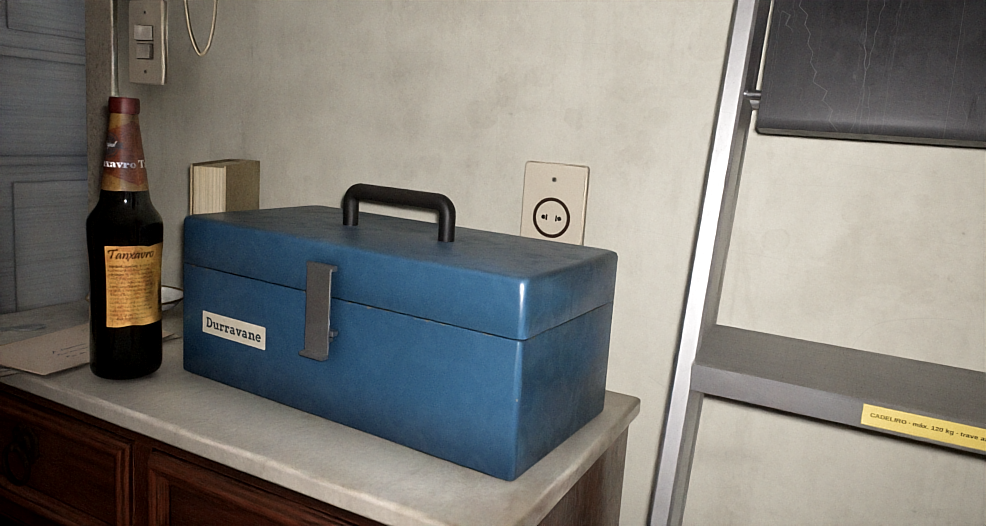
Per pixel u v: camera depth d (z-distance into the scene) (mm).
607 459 712
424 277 583
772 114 586
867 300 666
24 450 738
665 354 758
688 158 726
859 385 540
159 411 648
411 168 877
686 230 735
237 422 637
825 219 675
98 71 1100
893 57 548
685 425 602
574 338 631
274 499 593
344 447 604
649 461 779
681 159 730
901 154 642
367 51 888
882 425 522
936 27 537
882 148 648
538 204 796
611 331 783
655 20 727
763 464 724
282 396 680
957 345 638
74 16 1860
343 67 907
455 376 578
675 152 732
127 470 672
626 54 744
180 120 1048
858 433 682
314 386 658
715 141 596
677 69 722
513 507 528
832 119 566
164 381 719
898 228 649
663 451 607
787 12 582
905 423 514
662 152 738
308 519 572
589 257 649
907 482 667
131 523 683
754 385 558
